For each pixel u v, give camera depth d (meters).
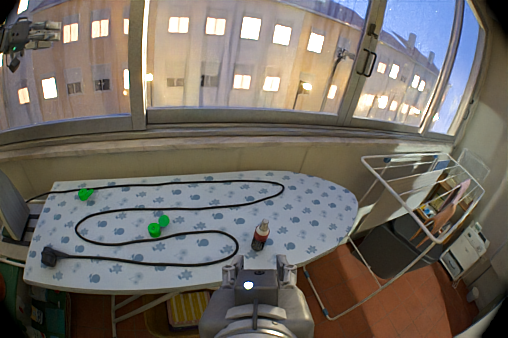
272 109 0.744
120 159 0.570
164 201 0.531
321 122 0.839
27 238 0.326
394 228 1.124
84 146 0.507
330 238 0.522
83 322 0.716
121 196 0.509
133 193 0.528
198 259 0.419
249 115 0.723
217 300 0.144
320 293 1.204
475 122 1.216
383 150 0.965
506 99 0.790
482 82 1.003
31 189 0.487
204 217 0.516
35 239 0.315
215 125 0.670
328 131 0.813
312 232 0.532
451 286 1.178
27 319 0.408
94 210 0.448
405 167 1.178
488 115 1.051
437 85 0.954
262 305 0.127
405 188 0.852
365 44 0.666
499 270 0.721
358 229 0.917
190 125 0.642
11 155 0.384
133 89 0.506
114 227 0.429
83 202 0.456
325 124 0.852
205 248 0.445
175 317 0.865
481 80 0.996
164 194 0.551
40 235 0.330
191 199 0.556
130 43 0.429
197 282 0.376
